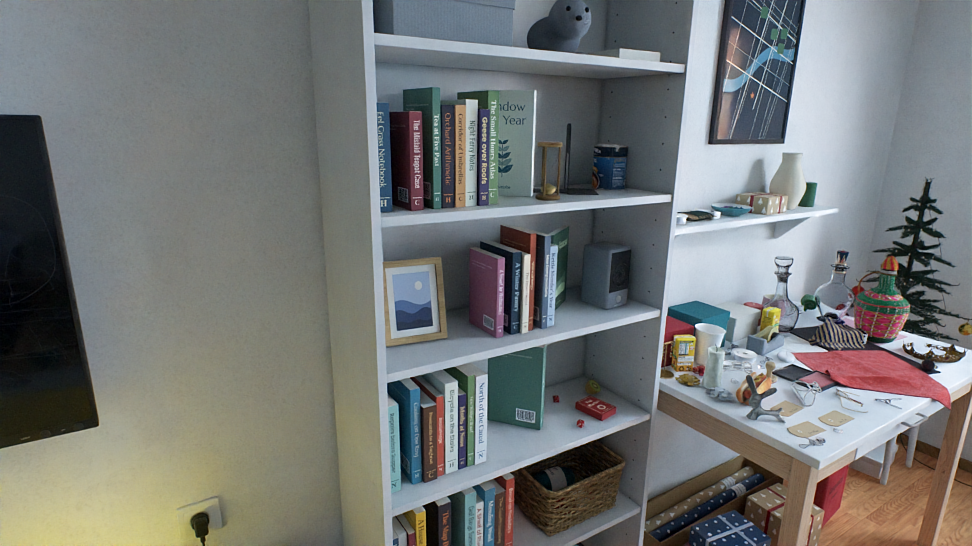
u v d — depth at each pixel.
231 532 1.299
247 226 1.163
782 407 1.481
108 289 1.056
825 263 2.513
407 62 1.189
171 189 1.074
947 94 2.382
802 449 1.295
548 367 1.681
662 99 1.377
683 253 1.955
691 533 1.861
